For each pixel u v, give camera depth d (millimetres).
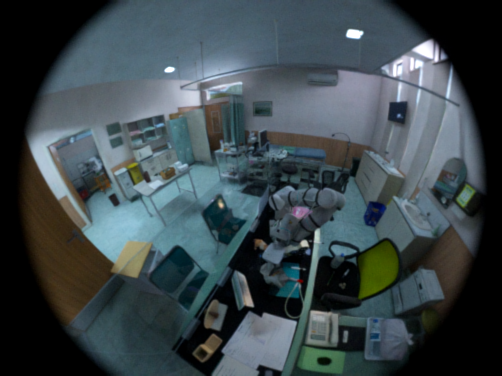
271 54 1937
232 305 663
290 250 893
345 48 1217
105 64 878
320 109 3349
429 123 900
